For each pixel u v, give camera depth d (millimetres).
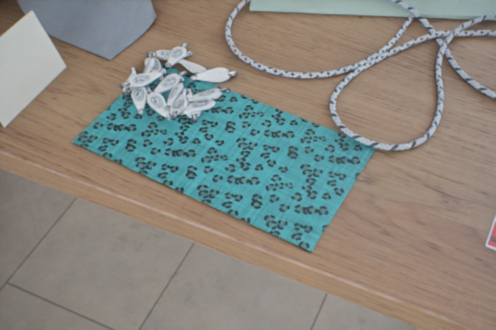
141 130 563
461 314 445
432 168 536
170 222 509
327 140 555
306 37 655
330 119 575
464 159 542
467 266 471
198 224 497
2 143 554
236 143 552
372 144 546
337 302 1307
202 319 1281
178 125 567
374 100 592
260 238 488
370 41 650
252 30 663
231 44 638
